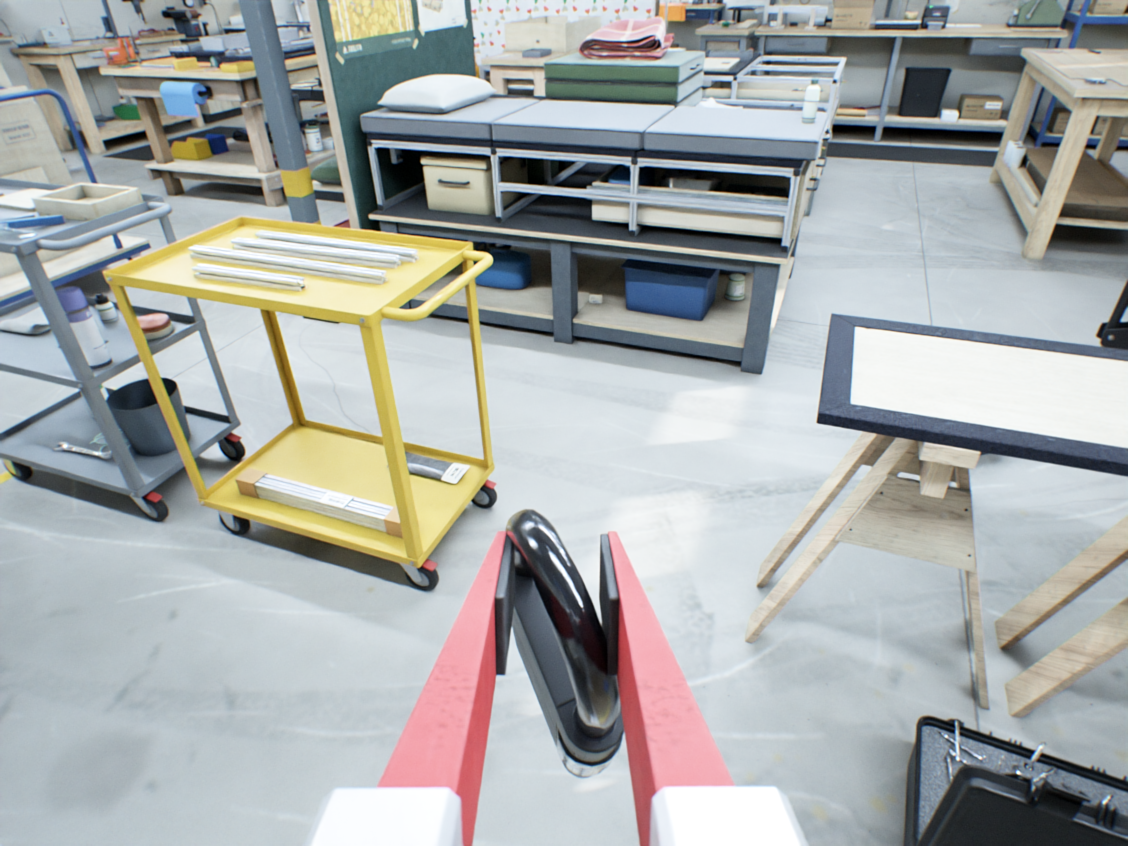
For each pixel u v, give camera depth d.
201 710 1.633
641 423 2.601
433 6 3.382
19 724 1.612
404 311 1.436
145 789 1.478
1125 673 1.663
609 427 2.584
